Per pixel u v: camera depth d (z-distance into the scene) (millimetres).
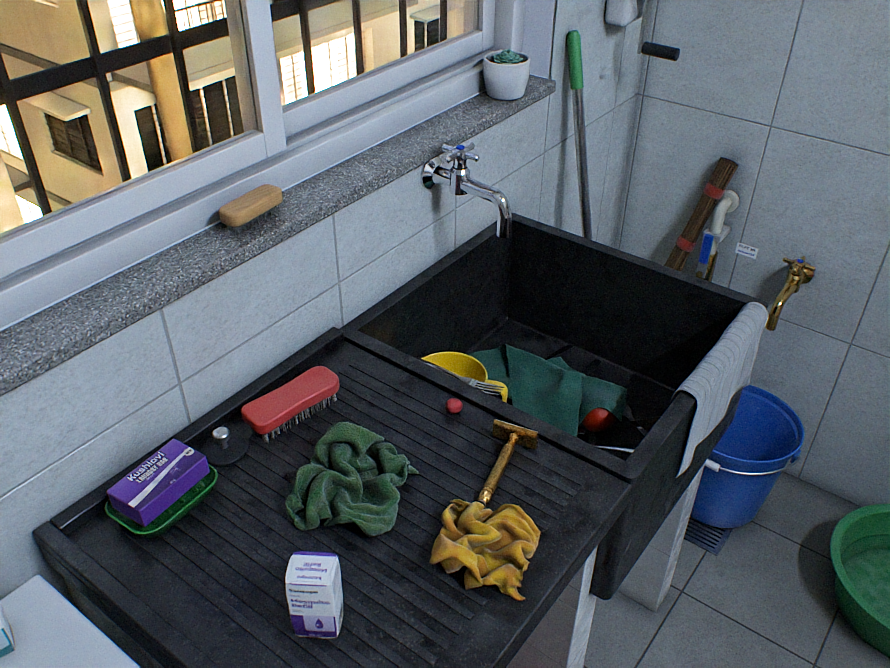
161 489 941
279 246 1097
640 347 1521
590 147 1783
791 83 1663
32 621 821
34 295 903
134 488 942
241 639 846
